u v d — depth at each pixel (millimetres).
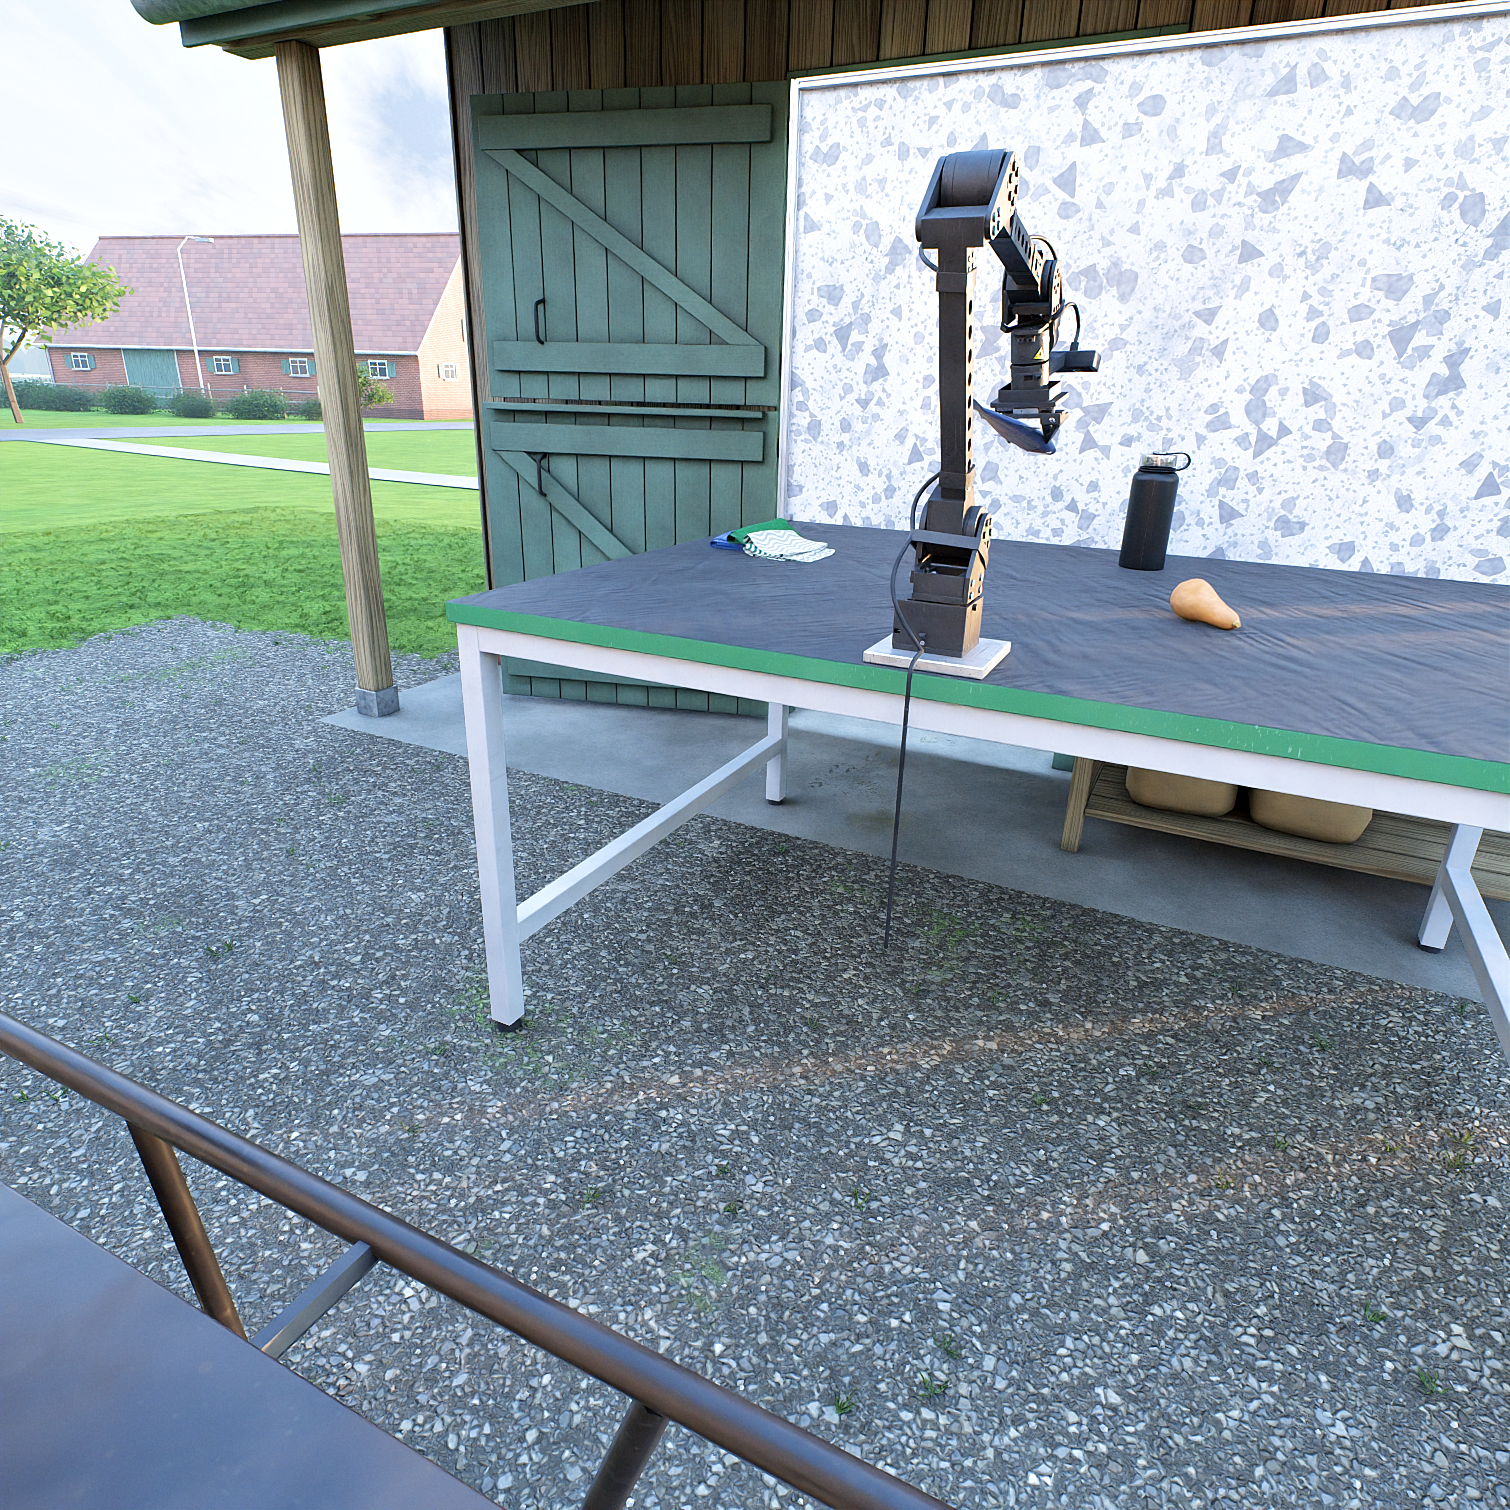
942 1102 1684
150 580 5679
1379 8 2263
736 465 3254
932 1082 1732
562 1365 1215
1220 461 2106
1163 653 1348
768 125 2863
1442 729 1064
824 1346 1249
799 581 1778
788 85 2901
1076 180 2060
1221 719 1076
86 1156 1516
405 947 2096
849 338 2378
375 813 2735
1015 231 1202
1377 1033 1903
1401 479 1972
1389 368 1924
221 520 8054
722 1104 1664
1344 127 1839
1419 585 1916
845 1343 1253
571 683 3657
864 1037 1847
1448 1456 1139
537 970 2028
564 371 3277
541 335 3280
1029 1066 1781
